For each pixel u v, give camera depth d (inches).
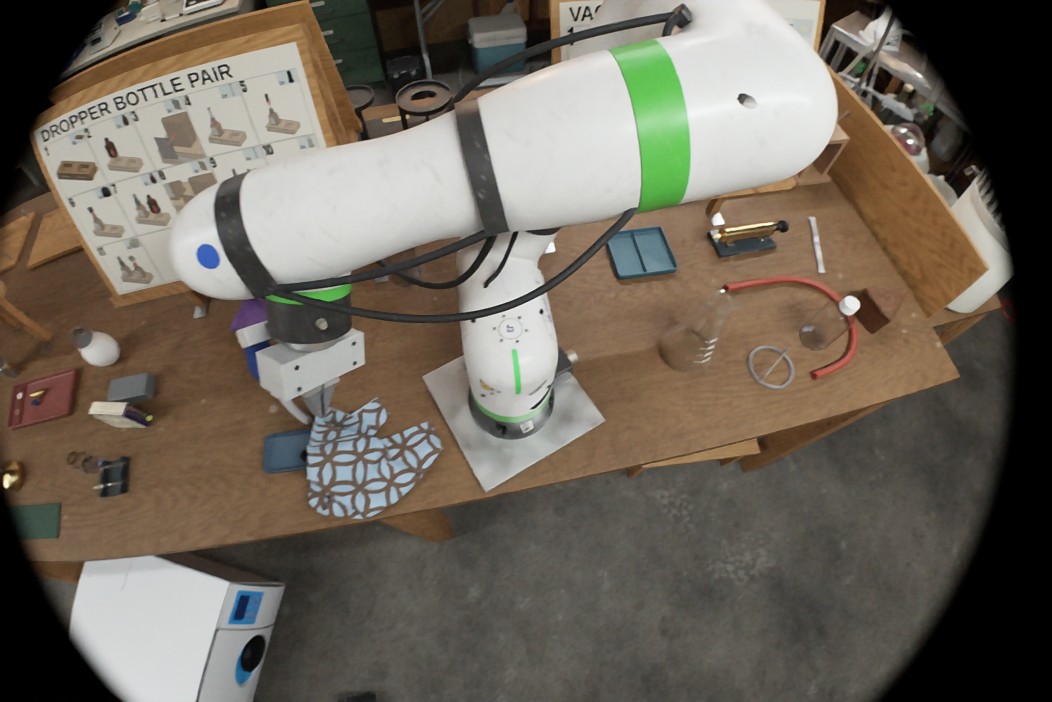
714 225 39.15
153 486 29.76
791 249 37.89
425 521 41.03
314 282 13.81
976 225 31.64
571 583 57.11
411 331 35.03
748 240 37.81
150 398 32.64
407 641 54.34
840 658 50.73
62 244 40.55
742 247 37.46
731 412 31.32
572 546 59.21
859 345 33.43
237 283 13.85
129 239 25.15
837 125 38.32
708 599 55.47
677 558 58.01
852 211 39.98
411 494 29.36
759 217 39.63
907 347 33.21
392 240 13.58
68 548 27.52
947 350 70.57
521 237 24.19
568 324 34.95
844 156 40.71
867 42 65.94
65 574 45.06
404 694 51.49
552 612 55.58
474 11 110.77
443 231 13.60
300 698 51.12
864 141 37.87
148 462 30.57
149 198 23.94
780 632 53.01
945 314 38.13
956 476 60.44
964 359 69.62
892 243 37.50
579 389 31.98
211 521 28.67
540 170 11.77
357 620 55.52
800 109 10.63
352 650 53.85
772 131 10.97
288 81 21.79
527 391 23.93
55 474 30.07
